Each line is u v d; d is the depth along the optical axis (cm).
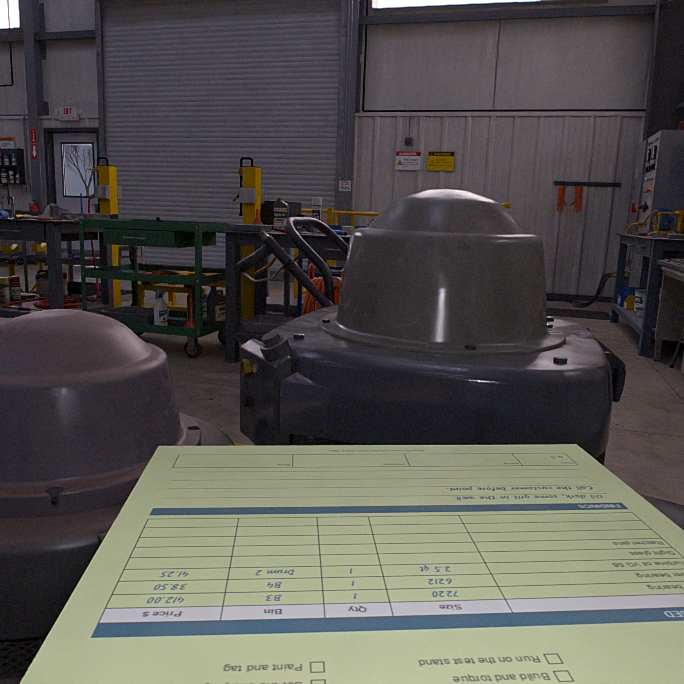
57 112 966.0
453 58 819.6
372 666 16.3
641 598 19.5
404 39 833.1
